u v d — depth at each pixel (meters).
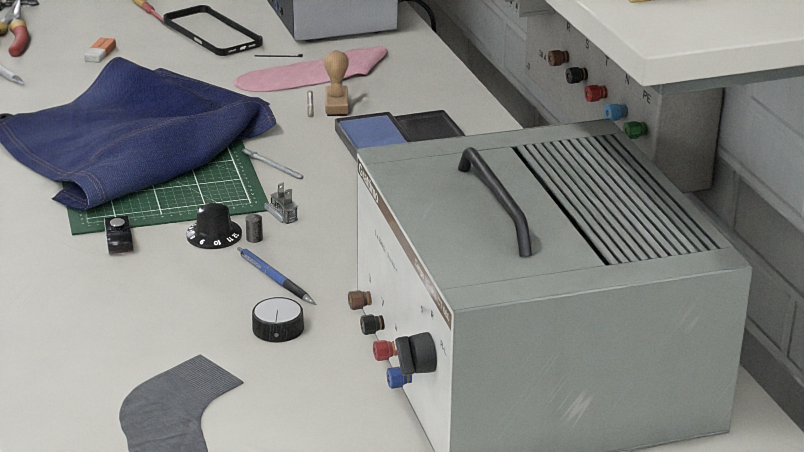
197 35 2.165
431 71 2.063
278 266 1.614
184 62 2.081
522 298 1.227
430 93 2.001
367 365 1.456
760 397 1.417
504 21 2.103
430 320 1.280
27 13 2.232
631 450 1.346
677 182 1.582
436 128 1.903
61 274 1.595
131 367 1.449
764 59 1.071
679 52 1.047
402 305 1.365
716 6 1.123
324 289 1.575
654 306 1.263
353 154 1.830
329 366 1.454
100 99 1.956
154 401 1.398
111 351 1.472
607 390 1.292
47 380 1.429
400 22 2.216
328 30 2.136
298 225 1.691
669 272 1.264
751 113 1.507
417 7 2.457
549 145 1.468
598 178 1.409
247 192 1.751
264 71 2.049
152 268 1.608
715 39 1.068
